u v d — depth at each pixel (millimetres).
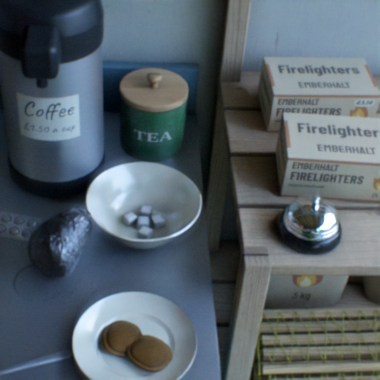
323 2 1183
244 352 1047
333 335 1224
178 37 1211
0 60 987
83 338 910
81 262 1019
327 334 1223
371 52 1249
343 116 1055
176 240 1062
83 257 1026
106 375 875
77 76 982
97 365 886
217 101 1252
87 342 908
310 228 933
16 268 1003
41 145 1040
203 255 1044
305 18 1200
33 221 1063
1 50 965
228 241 1516
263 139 1118
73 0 940
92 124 1055
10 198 1102
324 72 1136
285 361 1189
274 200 1019
